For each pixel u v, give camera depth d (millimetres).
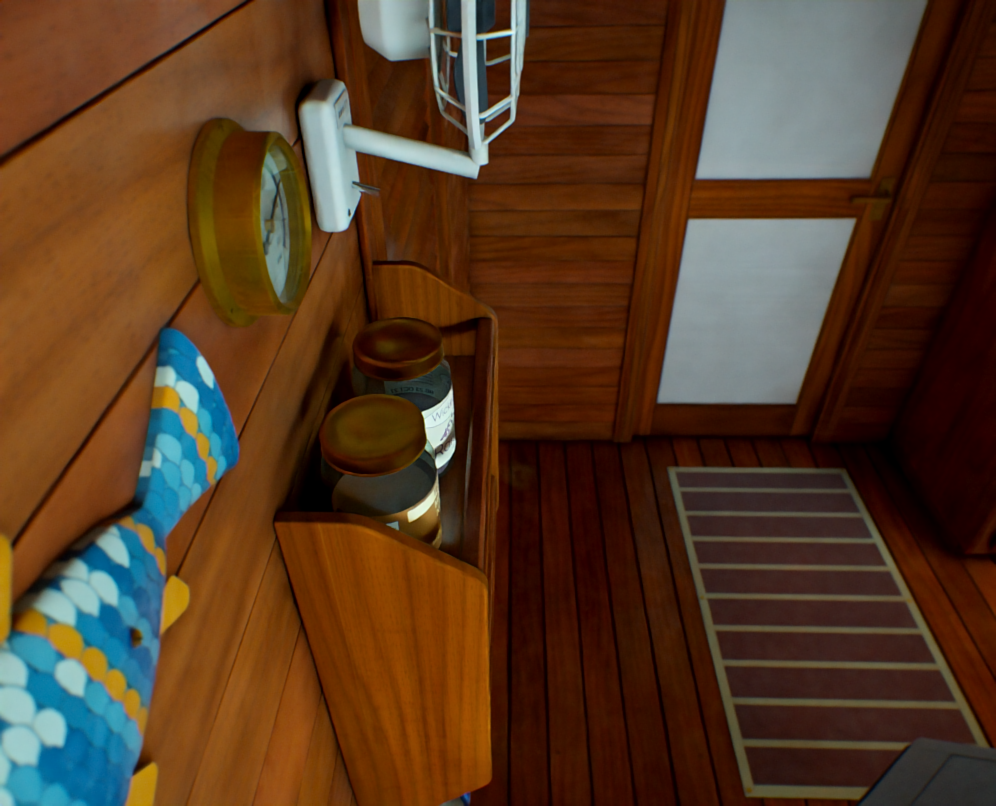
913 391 2681
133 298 273
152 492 275
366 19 443
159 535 277
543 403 2812
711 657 2156
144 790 273
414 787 648
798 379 2748
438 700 551
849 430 2851
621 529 2555
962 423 2389
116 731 236
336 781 600
